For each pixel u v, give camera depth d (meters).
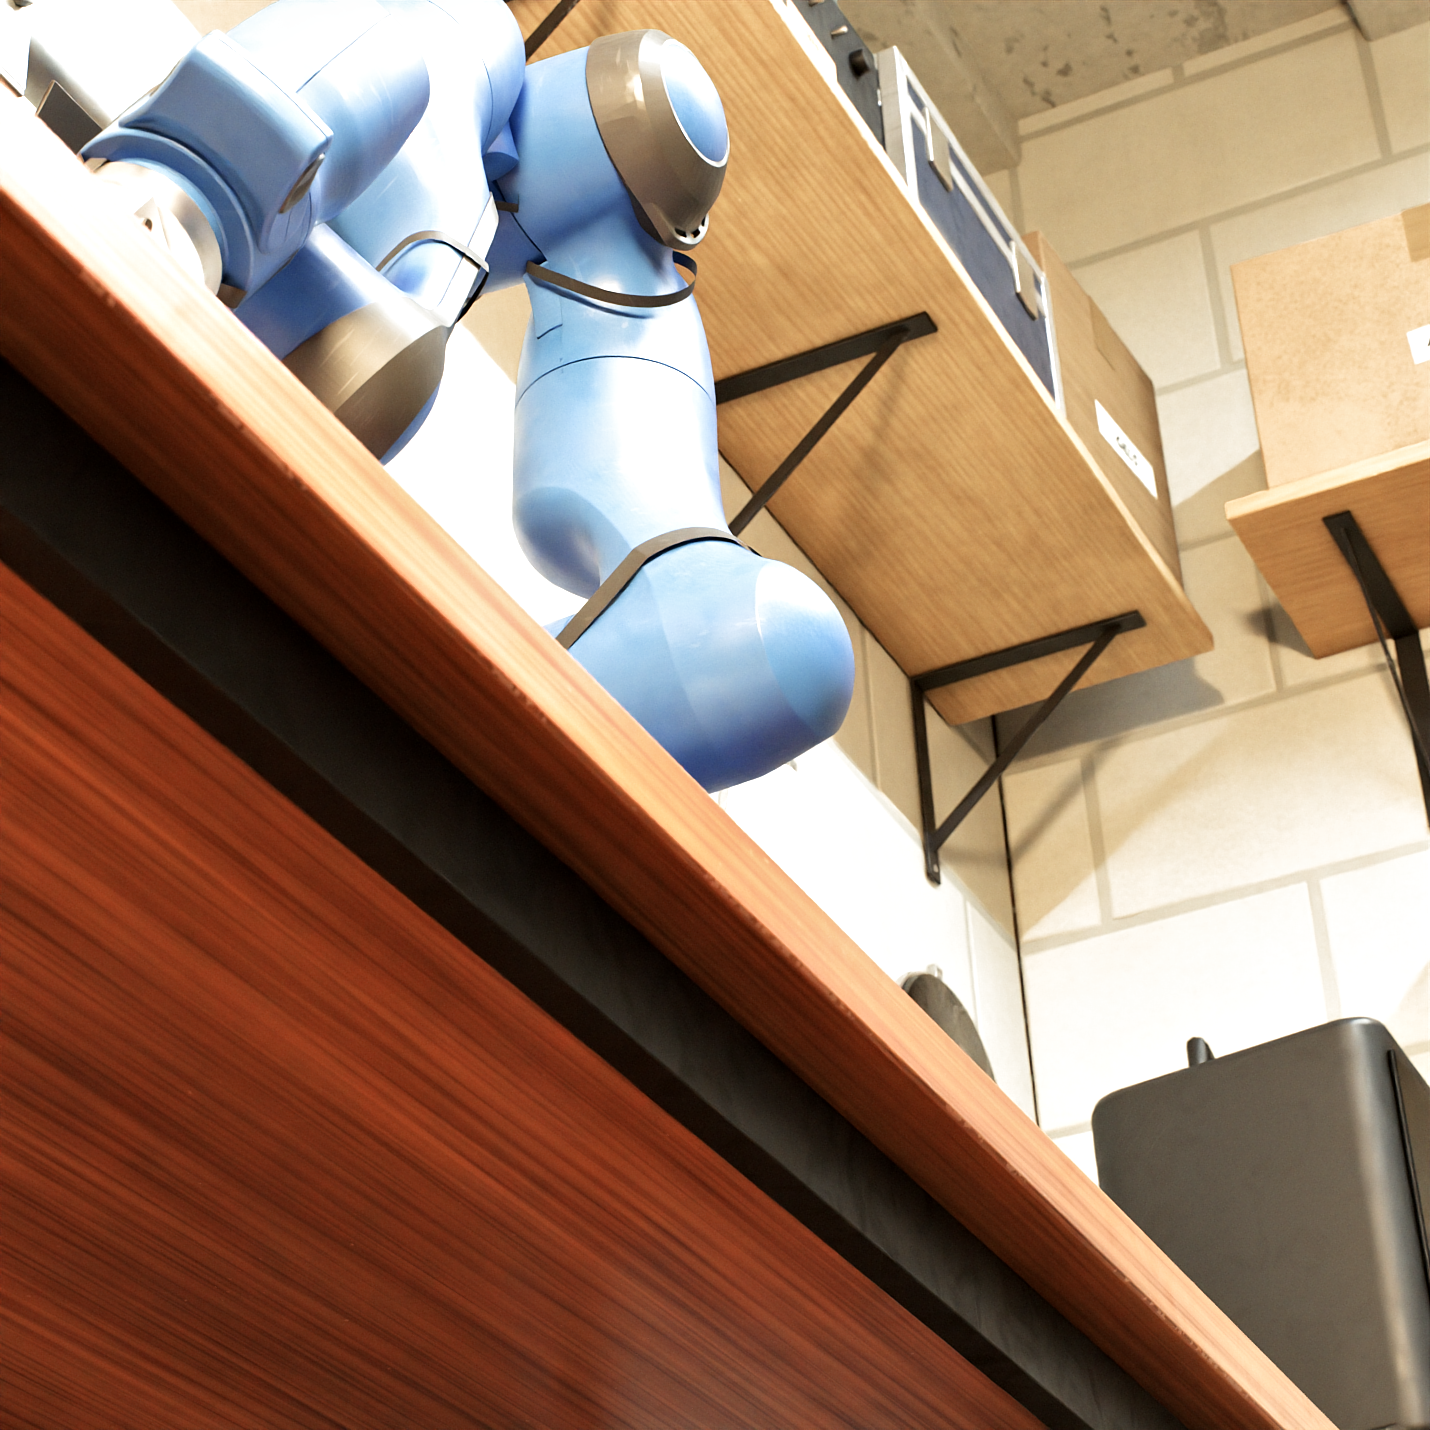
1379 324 3.433
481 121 1.672
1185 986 3.501
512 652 1.021
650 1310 1.427
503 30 1.727
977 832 3.599
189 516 0.933
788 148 2.823
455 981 1.170
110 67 2.273
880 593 3.387
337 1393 1.491
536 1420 1.530
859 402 3.120
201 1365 1.456
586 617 1.677
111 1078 1.221
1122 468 3.415
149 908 1.117
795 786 3.046
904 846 3.358
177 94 1.305
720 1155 1.194
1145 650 3.497
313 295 1.443
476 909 1.036
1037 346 3.217
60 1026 1.185
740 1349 1.468
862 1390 1.516
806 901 1.194
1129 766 3.664
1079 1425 1.439
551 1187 1.317
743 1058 1.199
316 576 0.960
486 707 1.022
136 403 0.890
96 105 1.837
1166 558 3.460
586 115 1.769
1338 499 3.370
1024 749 3.735
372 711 1.007
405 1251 1.363
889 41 3.970
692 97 1.777
